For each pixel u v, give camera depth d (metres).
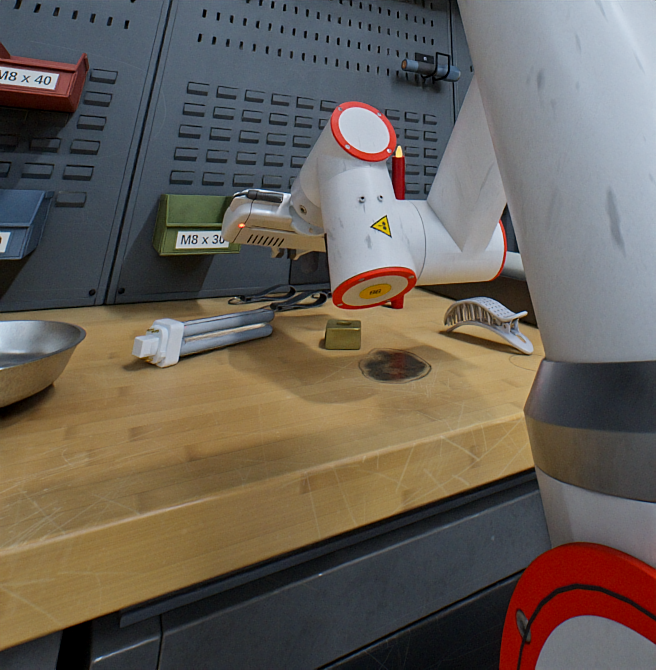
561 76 0.169
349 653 0.262
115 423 0.315
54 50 0.716
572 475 0.120
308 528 0.258
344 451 0.287
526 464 0.336
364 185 0.441
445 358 0.467
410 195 0.952
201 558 0.232
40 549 0.206
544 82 0.173
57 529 0.214
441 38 1.138
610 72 0.163
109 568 0.215
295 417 0.331
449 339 0.533
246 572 0.258
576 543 0.114
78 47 0.734
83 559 0.212
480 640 0.296
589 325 0.135
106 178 0.697
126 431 0.305
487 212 0.432
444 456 0.308
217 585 0.249
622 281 0.132
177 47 0.811
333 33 0.984
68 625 0.203
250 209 0.535
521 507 0.336
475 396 0.376
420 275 0.422
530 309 0.614
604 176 0.147
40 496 0.237
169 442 0.292
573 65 0.169
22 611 0.198
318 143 0.498
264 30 0.906
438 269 0.428
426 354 0.478
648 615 0.096
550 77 0.172
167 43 0.805
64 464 0.265
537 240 0.159
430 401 0.364
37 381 0.317
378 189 0.443
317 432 0.310
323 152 0.482
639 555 0.103
